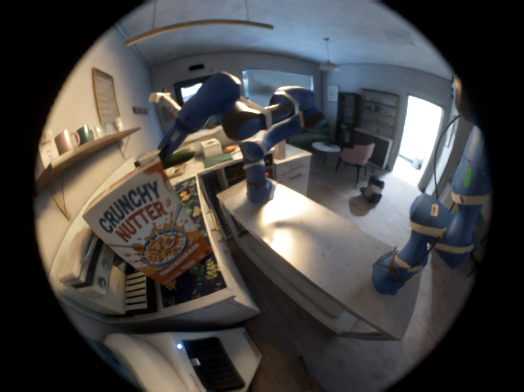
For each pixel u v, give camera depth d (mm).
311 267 465
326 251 510
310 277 433
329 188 2038
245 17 611
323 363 394
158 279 253
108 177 428
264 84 2453
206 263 347
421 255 177
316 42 1226
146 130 1153
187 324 305
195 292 273
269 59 2036
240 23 451
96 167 327
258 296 952
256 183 719
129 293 195
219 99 272
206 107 276
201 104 264
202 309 254
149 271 228
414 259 190
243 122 294
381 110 1860
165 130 2013
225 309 331
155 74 1240
